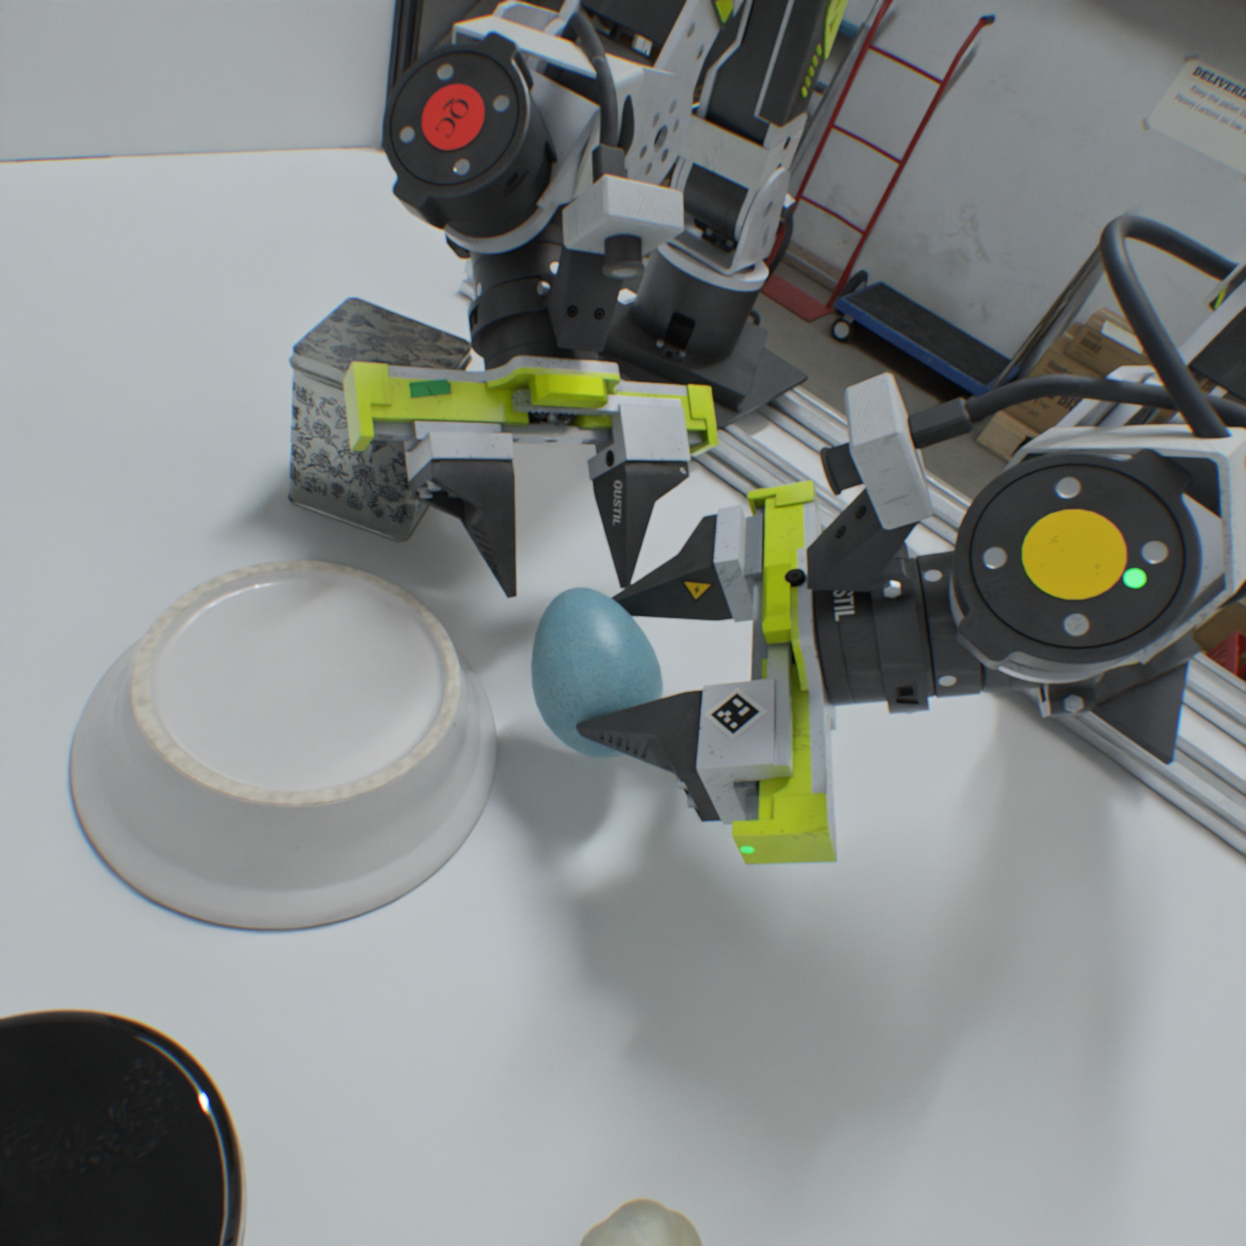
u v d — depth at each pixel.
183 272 0.585
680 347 0.645
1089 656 0.214
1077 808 0.495
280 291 0.609
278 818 0.287
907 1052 0.350
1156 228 0.268
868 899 0.399
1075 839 0.476
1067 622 0.217
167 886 0.293
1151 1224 0.331
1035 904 0.431
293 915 0.302
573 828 0.374
